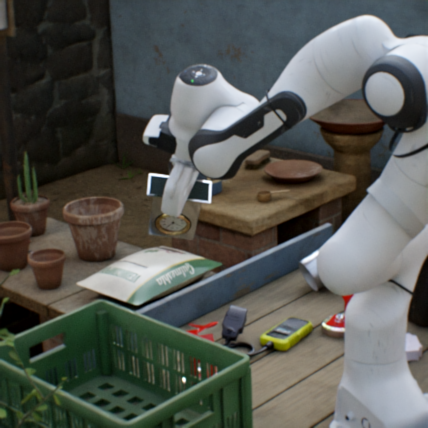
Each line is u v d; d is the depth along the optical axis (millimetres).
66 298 3205
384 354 1835
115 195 5652
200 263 3237
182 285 3177
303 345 2235
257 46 5224
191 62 5571
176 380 2112
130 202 5534
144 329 2003
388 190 1701
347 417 1874
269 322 2347
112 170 6052
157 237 5029
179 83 1890
